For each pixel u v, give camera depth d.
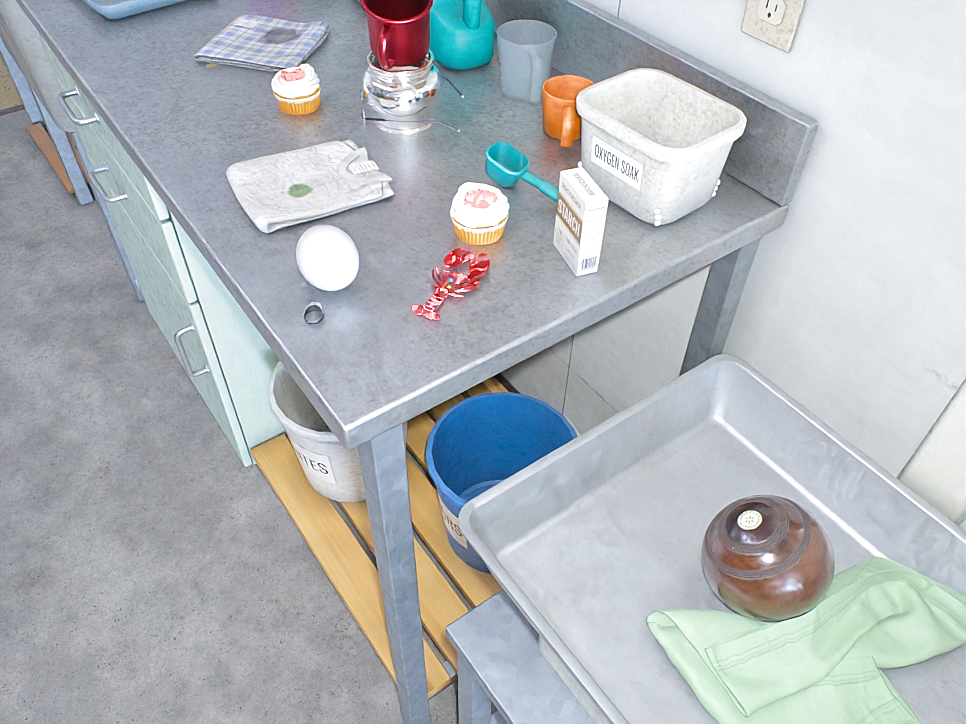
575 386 1.574
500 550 0.834
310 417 1.579
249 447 1.613
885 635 0.765
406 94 0.992
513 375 1.787
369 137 1.038
